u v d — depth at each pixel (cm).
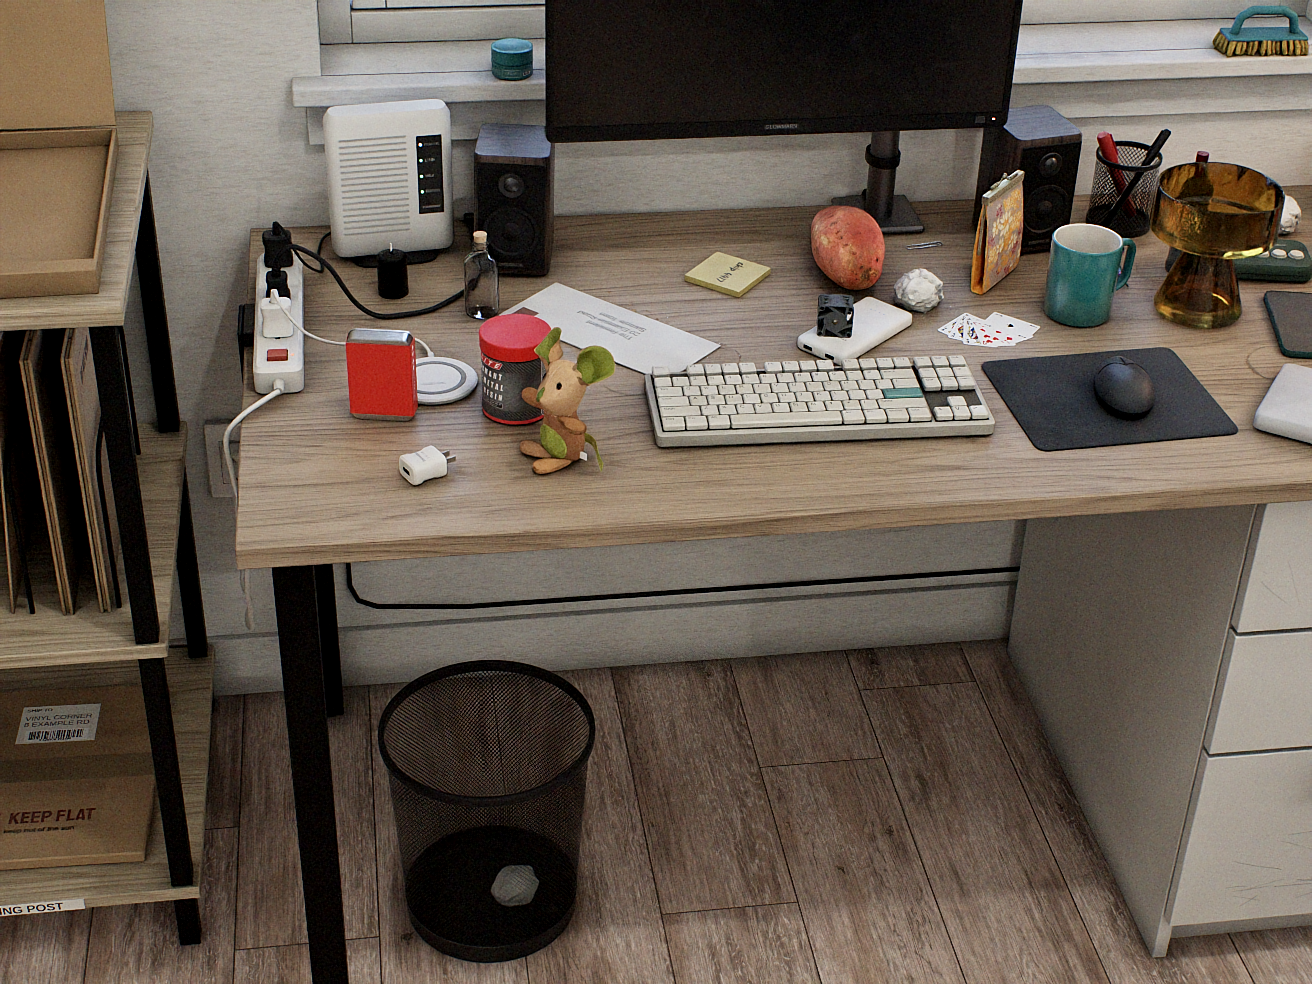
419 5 249.1
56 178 220.7
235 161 245.4
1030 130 241.7
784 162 256.7
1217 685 226.1
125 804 251.8
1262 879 242.7
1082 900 258.7
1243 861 240.4
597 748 280.9
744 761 279.4
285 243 231.1
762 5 221.1
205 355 259.3
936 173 260.9
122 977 243.3
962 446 210.4
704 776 276.6
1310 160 268.4
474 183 233.2
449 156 237.2
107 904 241.6
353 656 287.8
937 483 204.3
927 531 292.9
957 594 298.5
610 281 239.5
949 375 217.0
